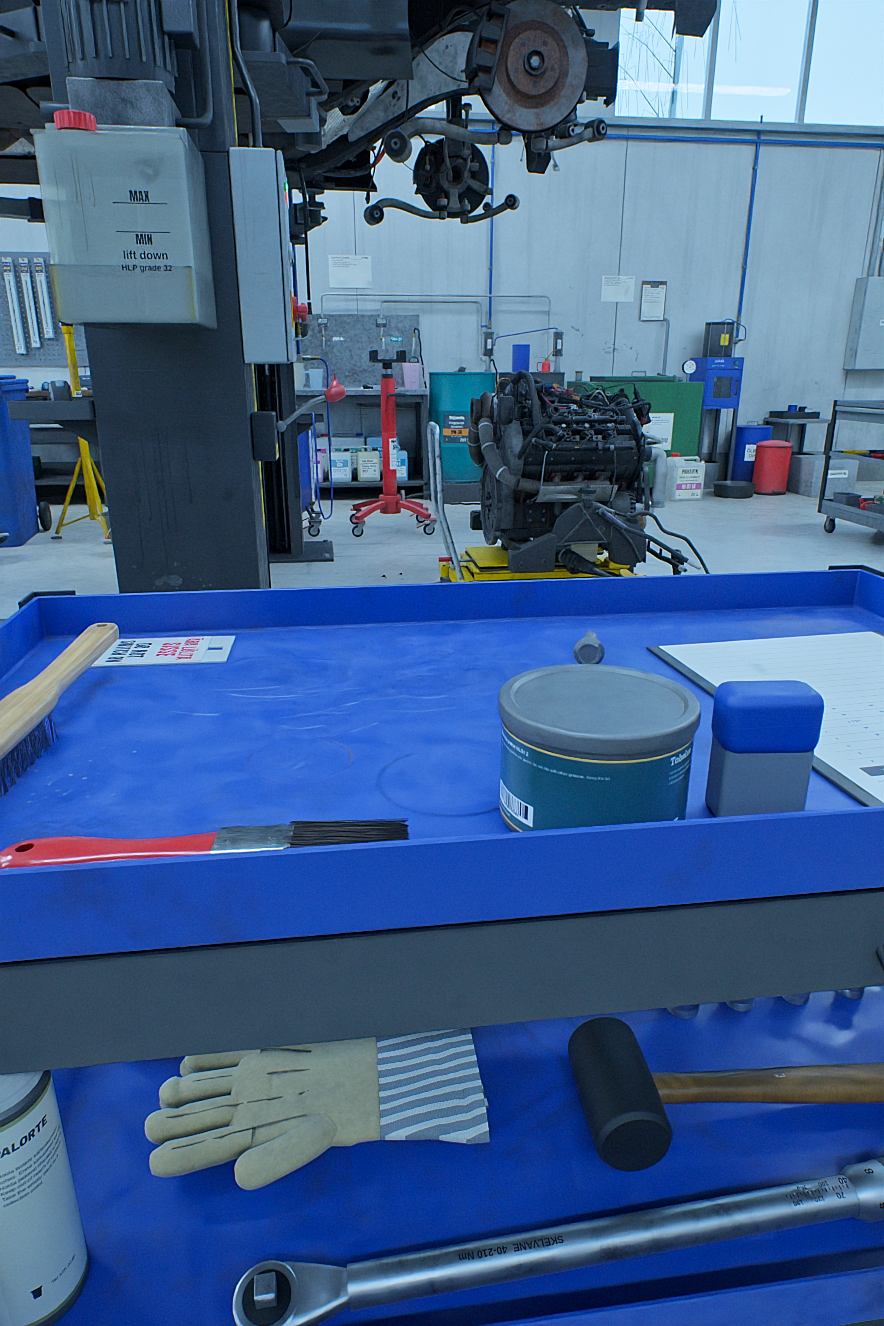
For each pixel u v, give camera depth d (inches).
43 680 22.00
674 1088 25.27
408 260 280.81
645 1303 19.28
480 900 14.88
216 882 14.04
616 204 283.67
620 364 301.41
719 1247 22.06
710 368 289.80
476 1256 20.86
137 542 70.25
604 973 16.90
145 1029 15.87
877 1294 20.20
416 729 22.56
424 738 22.01
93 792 19.23
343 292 281.40
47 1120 19.16
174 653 28.27
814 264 298.90
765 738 17.12
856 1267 21.57
